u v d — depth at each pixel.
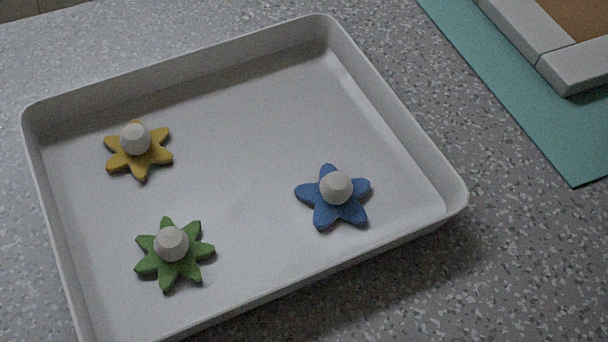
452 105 0.365
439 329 0.285
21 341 0.285
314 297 0.295
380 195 0.325
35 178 0.308
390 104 0.341
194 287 0.296
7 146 0.352
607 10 0.405
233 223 0.316
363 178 0.326
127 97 0.361
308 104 0.363
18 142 0.354
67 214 0.320
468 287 0.297
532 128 0.351
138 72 0.353
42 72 0.386
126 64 0.389
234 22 0.411
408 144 0.335
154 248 0.293
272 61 0.384
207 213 0.320
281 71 0.380
